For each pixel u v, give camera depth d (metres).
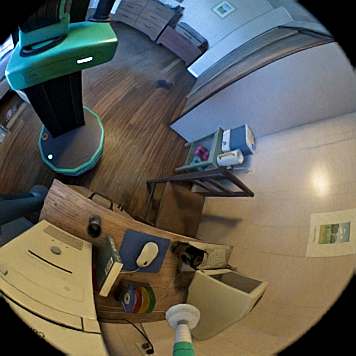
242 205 0.907
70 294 0.073
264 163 0.901
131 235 0.379
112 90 1.110
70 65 0.146
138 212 1.139
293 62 0.307
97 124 0.789
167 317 0.080
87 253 0.221
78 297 0.078
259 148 1.010
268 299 0.305
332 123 0.337
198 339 0.185
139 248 0.385
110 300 0.267
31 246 0.095
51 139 0.575
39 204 0.531
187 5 0.861
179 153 1.530
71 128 0.662
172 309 0.087
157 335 0.223
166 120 1.484
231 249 0.731
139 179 1.195
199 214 0.970
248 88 0.699
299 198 0.521
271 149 0.886
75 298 0.072
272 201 0.700
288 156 0.712
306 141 0.582
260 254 0.568
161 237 0.441
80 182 0.874
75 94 0.416
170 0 0.785
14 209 0.237
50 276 0.076
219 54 1.462
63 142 0.632
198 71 1.956
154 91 1.439
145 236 0.406
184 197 0.901
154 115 1.391
